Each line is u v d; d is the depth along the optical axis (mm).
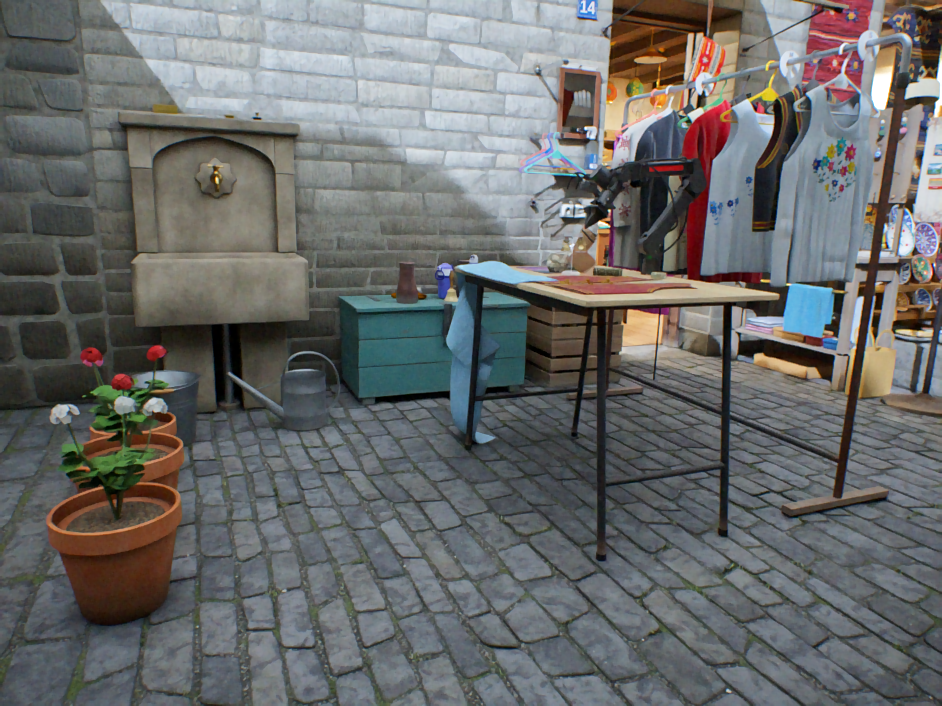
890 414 3327
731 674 1412
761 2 4133
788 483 2438
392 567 1798
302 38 3195
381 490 2284
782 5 4197
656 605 1652
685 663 1442
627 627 1563
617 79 9670
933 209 3246
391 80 3394
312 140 3312
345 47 3278
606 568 1819
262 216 3236
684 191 2318
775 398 3555
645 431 2974
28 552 1829
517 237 3846
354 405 3248
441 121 3533
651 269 2363
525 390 3608
